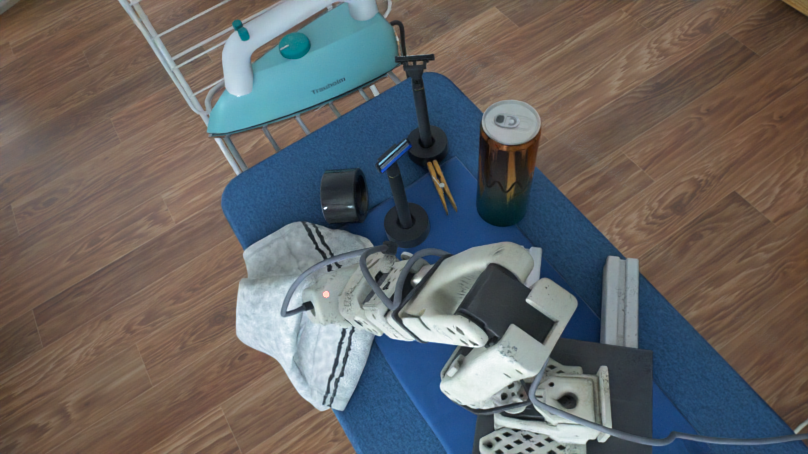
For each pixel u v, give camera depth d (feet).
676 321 1.884
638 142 5.604
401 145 1.767
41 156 6.580
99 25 7.663
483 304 1.015
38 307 5.559
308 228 2.198
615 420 1.641
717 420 1.718
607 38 6.338
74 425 4.911
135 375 5.072
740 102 5.683
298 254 2.164
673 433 1.531
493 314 1.011
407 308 1.230
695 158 5.430
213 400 4.867
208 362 5.045
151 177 6.195
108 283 5.591
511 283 1.034
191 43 7.214
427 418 1.828
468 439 1.780
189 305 5.353
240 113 2.521
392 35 2.541
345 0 2.398
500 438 1.613
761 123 5.528
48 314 5.504
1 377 5.230
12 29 7.900
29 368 5.240
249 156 6.159
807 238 4.887
